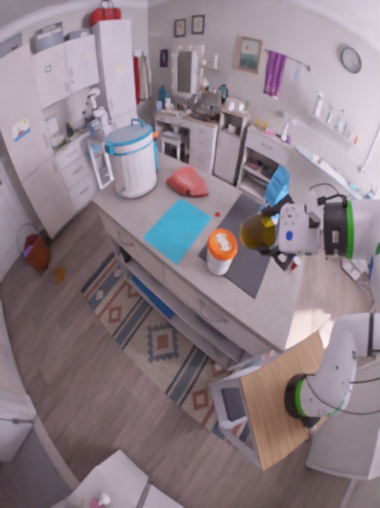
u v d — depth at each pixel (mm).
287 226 342
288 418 406
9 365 844
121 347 1304
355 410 552
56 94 1146
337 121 1128
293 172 2050
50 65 874
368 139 997
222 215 841
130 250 960
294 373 494
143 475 723
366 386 560
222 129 2162
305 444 800
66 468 607
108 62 1372
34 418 760
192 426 1005
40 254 1479
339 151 1401
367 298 1523
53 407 896
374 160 1048
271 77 1315
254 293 619
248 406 449
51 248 1817
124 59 1514
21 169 1100
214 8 1178
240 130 2121
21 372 957
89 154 1800
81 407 972
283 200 378
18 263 1644
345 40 529
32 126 1015
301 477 617
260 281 647
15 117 783
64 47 874
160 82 2430
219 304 600
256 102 1819
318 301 1559
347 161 1376
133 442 897
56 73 996
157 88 2544
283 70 1192
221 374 1227
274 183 691
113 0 992
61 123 1615
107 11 937
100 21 923
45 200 1541
